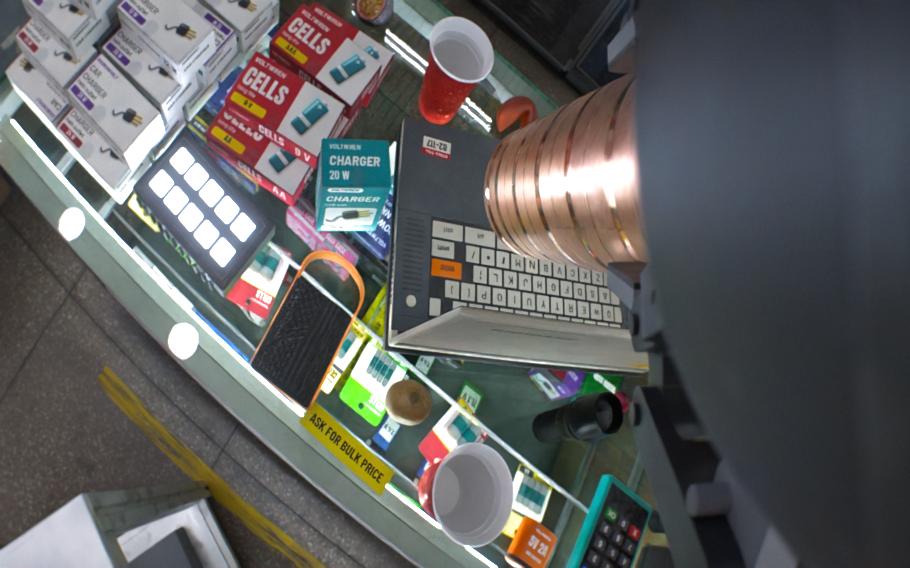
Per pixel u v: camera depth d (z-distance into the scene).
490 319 0.312
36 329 1.173
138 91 0.478
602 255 0.202
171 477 1.206
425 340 0.449
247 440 1.296
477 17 1.938
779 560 0.068
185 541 1.013
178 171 0.516
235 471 1.265
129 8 0.461
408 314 0.532
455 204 0.583
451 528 0.470
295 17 0.582
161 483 1.193
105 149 0.485
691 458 0.096
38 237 1.233
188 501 0.922
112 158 0.485
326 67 0.576
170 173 0.513
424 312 0.538
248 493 1.260
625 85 0.175
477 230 0.583
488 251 0.580
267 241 0.545
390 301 0.540
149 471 1.190
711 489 0.082
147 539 1.024
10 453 1.066
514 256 0.589
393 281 0.539
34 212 1.244
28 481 1.067
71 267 1.249
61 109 0.477
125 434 1.193
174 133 0.542
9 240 1.198
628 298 0.136
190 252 0.500
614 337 0.339
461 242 0.574
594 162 0.182
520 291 0.581
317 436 0.515
